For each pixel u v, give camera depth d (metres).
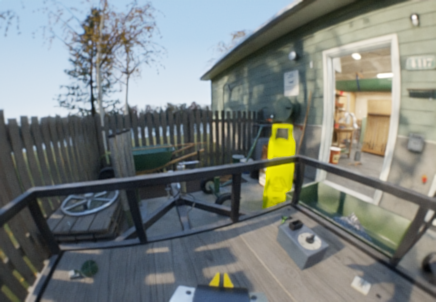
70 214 0.903
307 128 2.283
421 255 0.504
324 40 1.615
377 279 0.273
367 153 3.969
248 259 0.493
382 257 0.331
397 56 0.812
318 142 2.113
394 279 0.240
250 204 1.738
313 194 1.188
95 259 0.449
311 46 1.850
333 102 1.856
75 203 1.109
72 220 0.866
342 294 0.279
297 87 2.320
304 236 0.468
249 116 3.149
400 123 0.977
